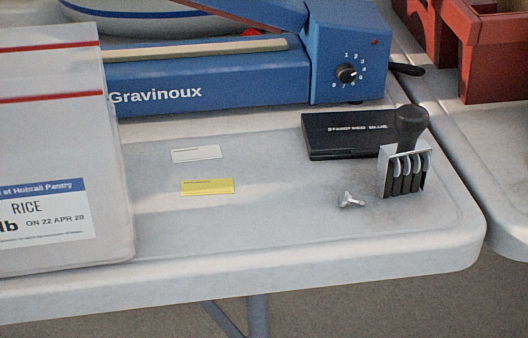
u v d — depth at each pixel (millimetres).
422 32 931
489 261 1637
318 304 1530
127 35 959
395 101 841
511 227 668
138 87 771
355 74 782
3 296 599
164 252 636
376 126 771
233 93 795
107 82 761
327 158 744
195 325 1483
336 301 1537
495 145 769
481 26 731
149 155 753
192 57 792
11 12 1031
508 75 808
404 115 631
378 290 1563
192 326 1481
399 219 672
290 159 748
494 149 763
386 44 779
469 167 738
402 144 655
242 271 626
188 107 798
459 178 725
